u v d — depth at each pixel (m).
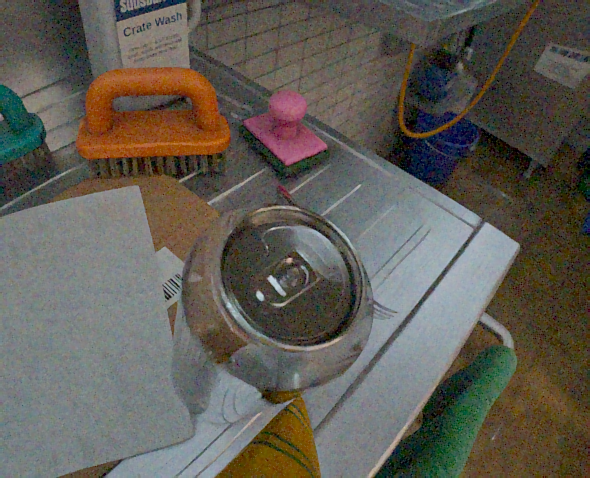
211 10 0.643
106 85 0.315
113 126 0.358
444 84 1.400
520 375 1.191
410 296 0.332
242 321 0.112
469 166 1.899
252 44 0.770
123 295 0.293
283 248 0.135
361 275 0.134
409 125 1.876
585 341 1.295
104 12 0.350
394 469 0.343
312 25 0.873
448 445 0.278
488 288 0.342
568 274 1.504
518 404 1.124
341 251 0.142
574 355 1.253
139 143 0.346
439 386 0.411
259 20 0.743
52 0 0.424
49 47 0.453
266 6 0.732
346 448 0.245
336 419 0.256
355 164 0.444
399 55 1.319
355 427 0.254
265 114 0.449
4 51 0.418
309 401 0.266
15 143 0.342
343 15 0.429
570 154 2.146
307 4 0.452
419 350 0.295
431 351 0.296
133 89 0.324
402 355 0.291
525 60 1.565
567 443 1.054
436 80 1.393
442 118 1.749
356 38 1.047
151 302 0.292
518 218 1.690
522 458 1.014
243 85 0.528
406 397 0.270
